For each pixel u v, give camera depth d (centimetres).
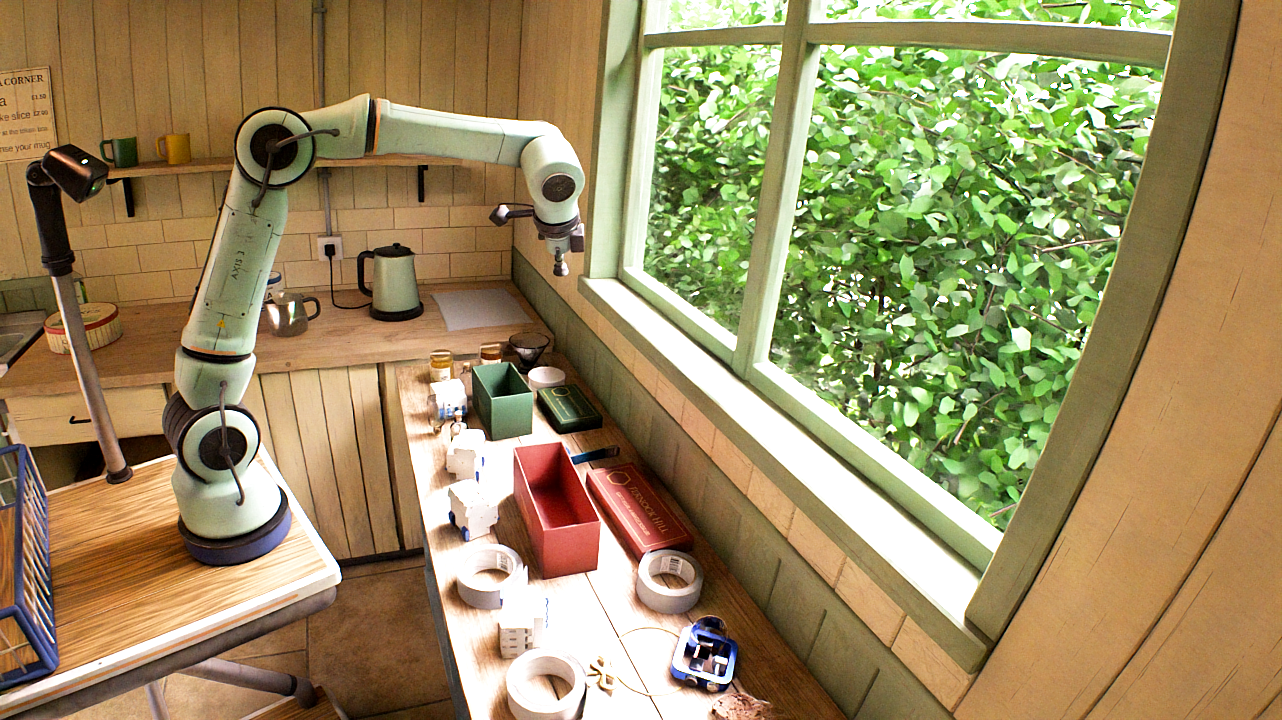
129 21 149.0
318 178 195.1
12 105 140.4
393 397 178.6
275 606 75.8
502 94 208.9
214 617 70.2
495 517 110.0
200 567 77.3
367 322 187.5
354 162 180.3
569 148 82.9
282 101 179.9
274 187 70.4
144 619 66.9
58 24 138.8
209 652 69.9
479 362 175.6
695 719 78.5
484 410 140.9
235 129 176.9
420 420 143.6
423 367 169.2
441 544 106.1
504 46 202.0
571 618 93.8
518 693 75.4
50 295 168.5
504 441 139.2
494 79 205.5
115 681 60.9
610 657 87.2
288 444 170.1
